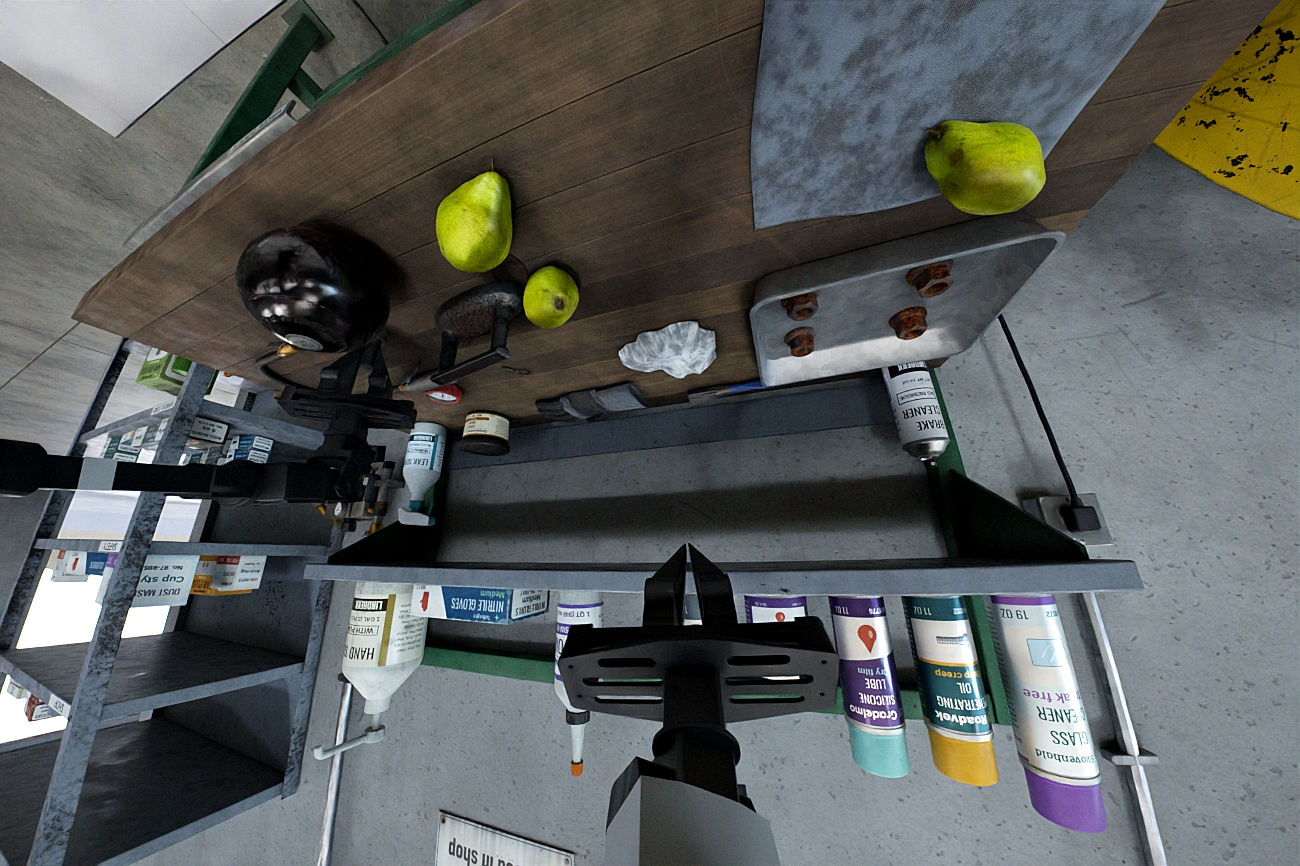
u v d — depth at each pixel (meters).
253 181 0.288
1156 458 0.535
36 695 0.671
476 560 0.914
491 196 0.283
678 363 0.568
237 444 0.996
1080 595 0.509
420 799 0.774
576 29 0.209
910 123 0.258
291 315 0.302
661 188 0.313
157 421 0.882
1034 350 0.641
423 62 0.220
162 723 1.107
